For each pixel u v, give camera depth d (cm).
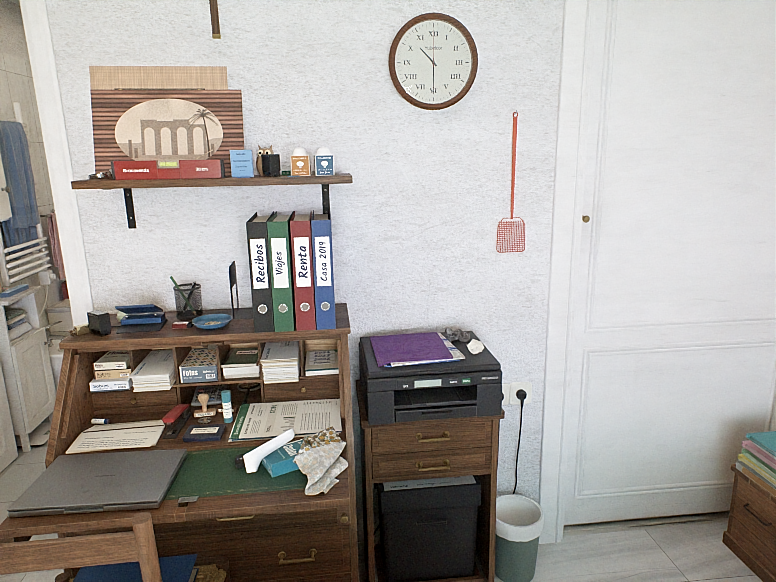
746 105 200.1
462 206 189.9
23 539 124.8
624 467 229.7
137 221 179.0
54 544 99.1
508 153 187.5
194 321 167.2
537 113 185.5
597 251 205.7
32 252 354.5
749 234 211.8
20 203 320.0
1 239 308.2
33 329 312.9
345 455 145.4
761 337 222.8
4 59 334.6
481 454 177.9
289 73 173.9
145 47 167.7
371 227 188.0
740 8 191.9
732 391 227.1
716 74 196.2
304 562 160.1
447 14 175.2
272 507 125.8
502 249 194.2
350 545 161.4
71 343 156.2
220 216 181.5
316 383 175.9
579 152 188.5
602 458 227.5
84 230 177.8
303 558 159.8
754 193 208.2
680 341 219.1
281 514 155.7
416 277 193.8
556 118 186.6
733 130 201.7
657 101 196.1
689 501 237.3
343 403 159.1
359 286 192.3
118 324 171.7
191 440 153.3
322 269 158.8
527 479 217.9
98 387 166.4
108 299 183.6
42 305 363.6
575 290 200.3
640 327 215.2
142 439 154.3
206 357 177.9
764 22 194.0
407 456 175.4
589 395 220.1
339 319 172.6
